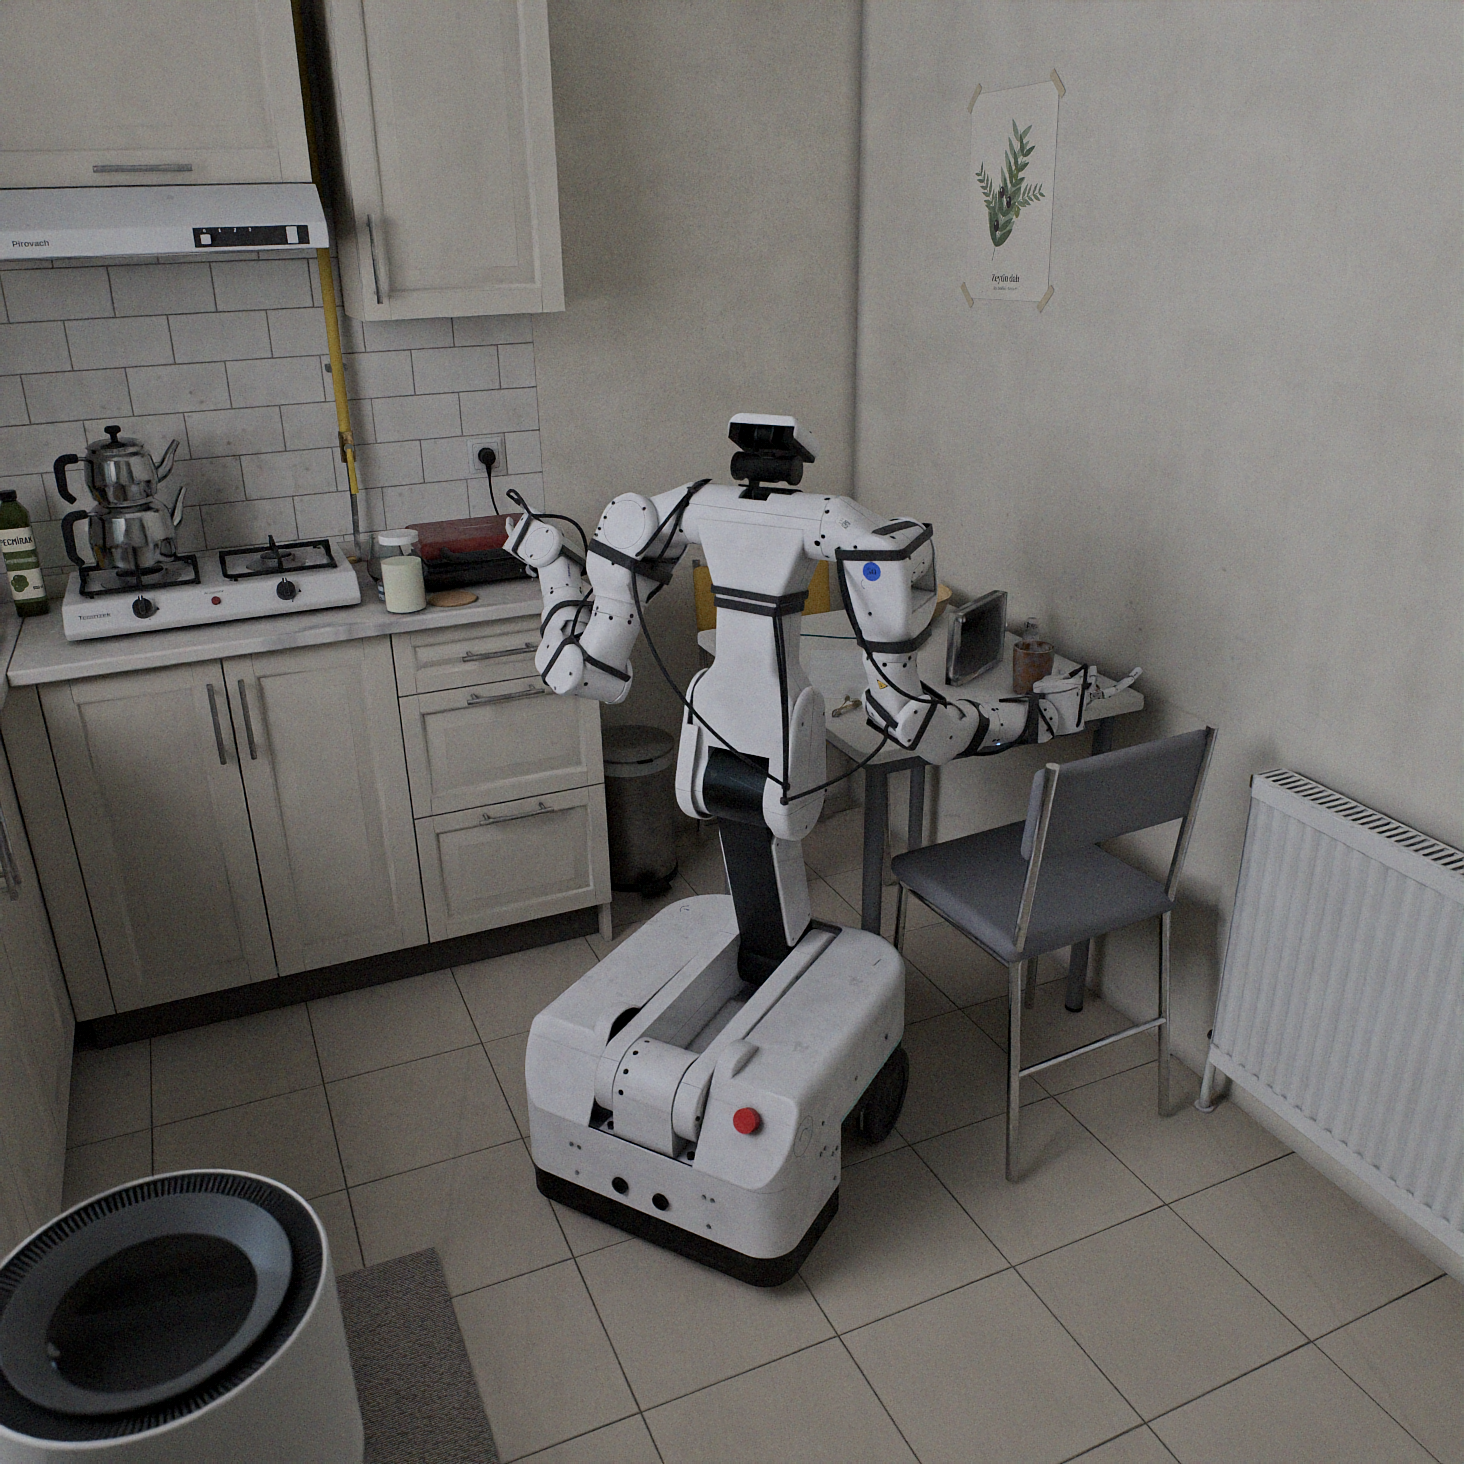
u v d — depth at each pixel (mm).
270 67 2265
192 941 2591
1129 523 2447
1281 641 2144
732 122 2961
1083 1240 2123
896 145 2962
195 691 2421
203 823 2519
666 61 2851
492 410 2964
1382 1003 1949
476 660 2593
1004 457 2785
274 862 2605
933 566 1954
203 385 2689
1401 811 1974
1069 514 2612
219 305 2648
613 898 3239
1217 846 2372
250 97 2271
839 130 3075
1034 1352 1911
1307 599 2077
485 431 2974
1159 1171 2274
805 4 2935
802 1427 1797
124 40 2159
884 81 2961
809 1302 2011
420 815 2705
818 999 2153
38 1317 830
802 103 3014
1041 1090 2496
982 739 2107
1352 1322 1946
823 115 3046
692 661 3419
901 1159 2319
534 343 2951
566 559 2282
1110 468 2471
